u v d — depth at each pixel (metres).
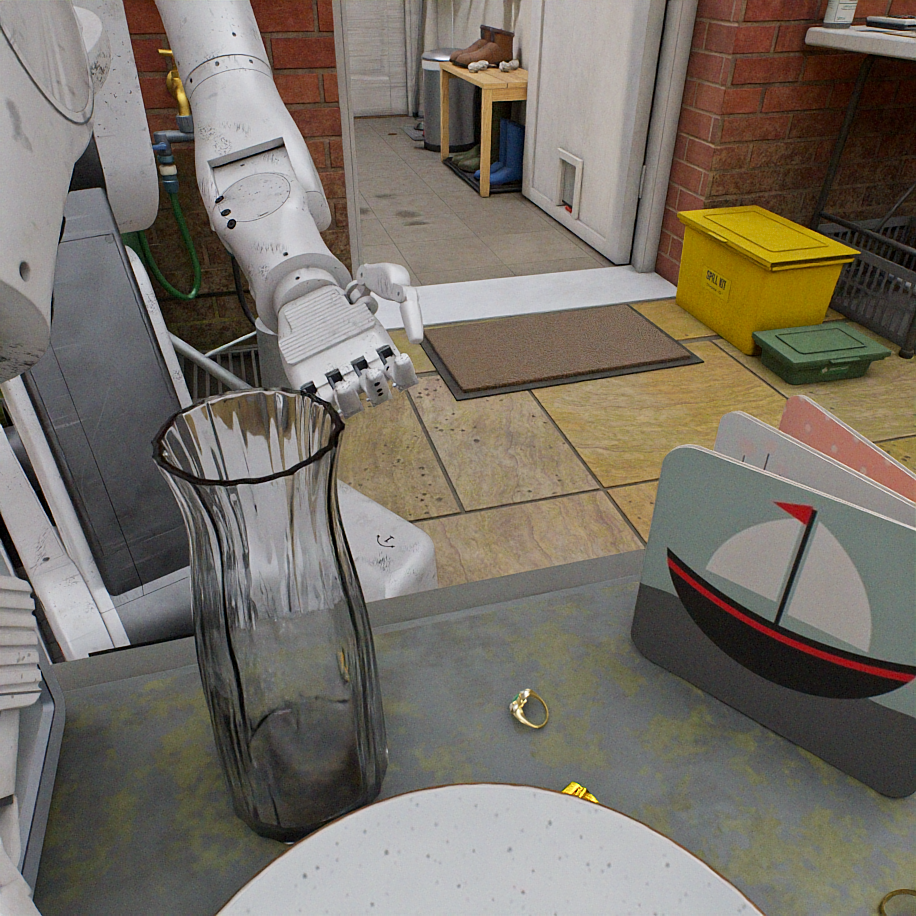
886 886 0.341
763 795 0.376
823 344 1.932
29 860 0.333
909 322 2.064
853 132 2.281
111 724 0.409
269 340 1.603
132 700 0.422
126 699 0.422
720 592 0.389
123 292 0.625
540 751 0.395
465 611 0.479
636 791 0.377
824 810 0.370
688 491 0.375
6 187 0.149
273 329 0.603
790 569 0.357
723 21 2.069
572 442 1.694
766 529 0.356
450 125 4.055
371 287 0.542
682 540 0.391
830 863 0.349
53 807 0.370
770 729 0.408
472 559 1.365
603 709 0.417
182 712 0.415
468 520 1.459
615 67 2.468
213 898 0.335
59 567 0.662
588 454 1.653
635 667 0.442
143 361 0.637
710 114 2.180
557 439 1.704
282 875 0.315
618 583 0.501
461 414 1.795
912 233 2.545
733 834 0.359
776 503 0.346
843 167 2.337
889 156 2.359
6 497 0.778
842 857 0.351
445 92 3.753
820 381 1.931
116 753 0.394
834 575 0.343
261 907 0.307
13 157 0.152
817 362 1.864
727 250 2.061
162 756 0.393
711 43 2.131
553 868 0.328
